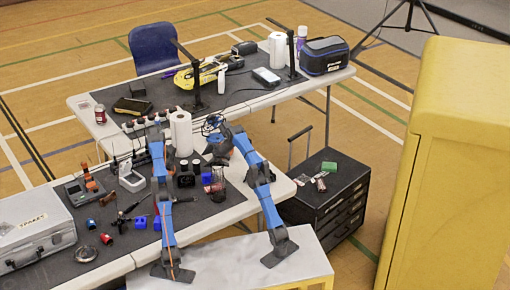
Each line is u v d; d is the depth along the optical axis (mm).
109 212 2758
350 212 3512
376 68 5630
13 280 2406
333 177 3394
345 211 3454
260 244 2730
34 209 2547
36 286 2380
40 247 2456
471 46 2989
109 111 3514
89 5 6931
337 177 3395
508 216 2668
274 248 2633
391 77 5480
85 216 2734
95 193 2827
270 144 4548
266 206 2606
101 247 2566
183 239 2619
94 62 5695
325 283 2617
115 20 6561
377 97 5167
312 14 6746
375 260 3530
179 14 6719
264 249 2703
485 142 2465
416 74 5533
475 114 2439
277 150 4482
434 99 2533
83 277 2427
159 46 4586
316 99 5130
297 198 3243
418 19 6632
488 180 2578
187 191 2891
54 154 4416
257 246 2719
